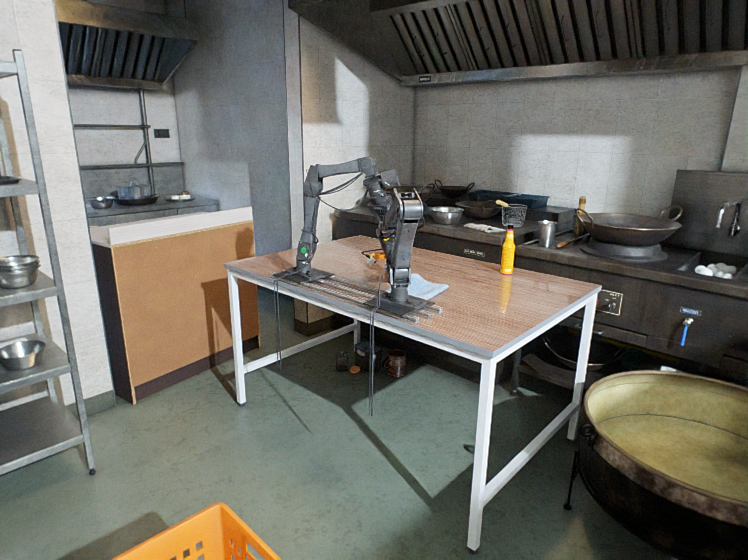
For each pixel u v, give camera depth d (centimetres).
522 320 176.5
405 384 292.3
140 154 482.6
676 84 270.2
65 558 172.1
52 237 184.1
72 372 198.9
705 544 139.8
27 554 173.5
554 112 317.5
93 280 244.5
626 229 227.0
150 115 481.9
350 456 227.5
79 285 240.4
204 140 473.3
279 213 415.8
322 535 183.3
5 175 205.9
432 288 209.2
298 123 317.4
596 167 306.9
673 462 190.5
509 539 182.6
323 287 210.1
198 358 297.0
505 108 339.3
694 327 208.8
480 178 363.2
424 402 273.3
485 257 266.3
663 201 285.8
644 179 290.2
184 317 283.9
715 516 135.7
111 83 433.8
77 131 440.1
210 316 298.9
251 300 323.8
